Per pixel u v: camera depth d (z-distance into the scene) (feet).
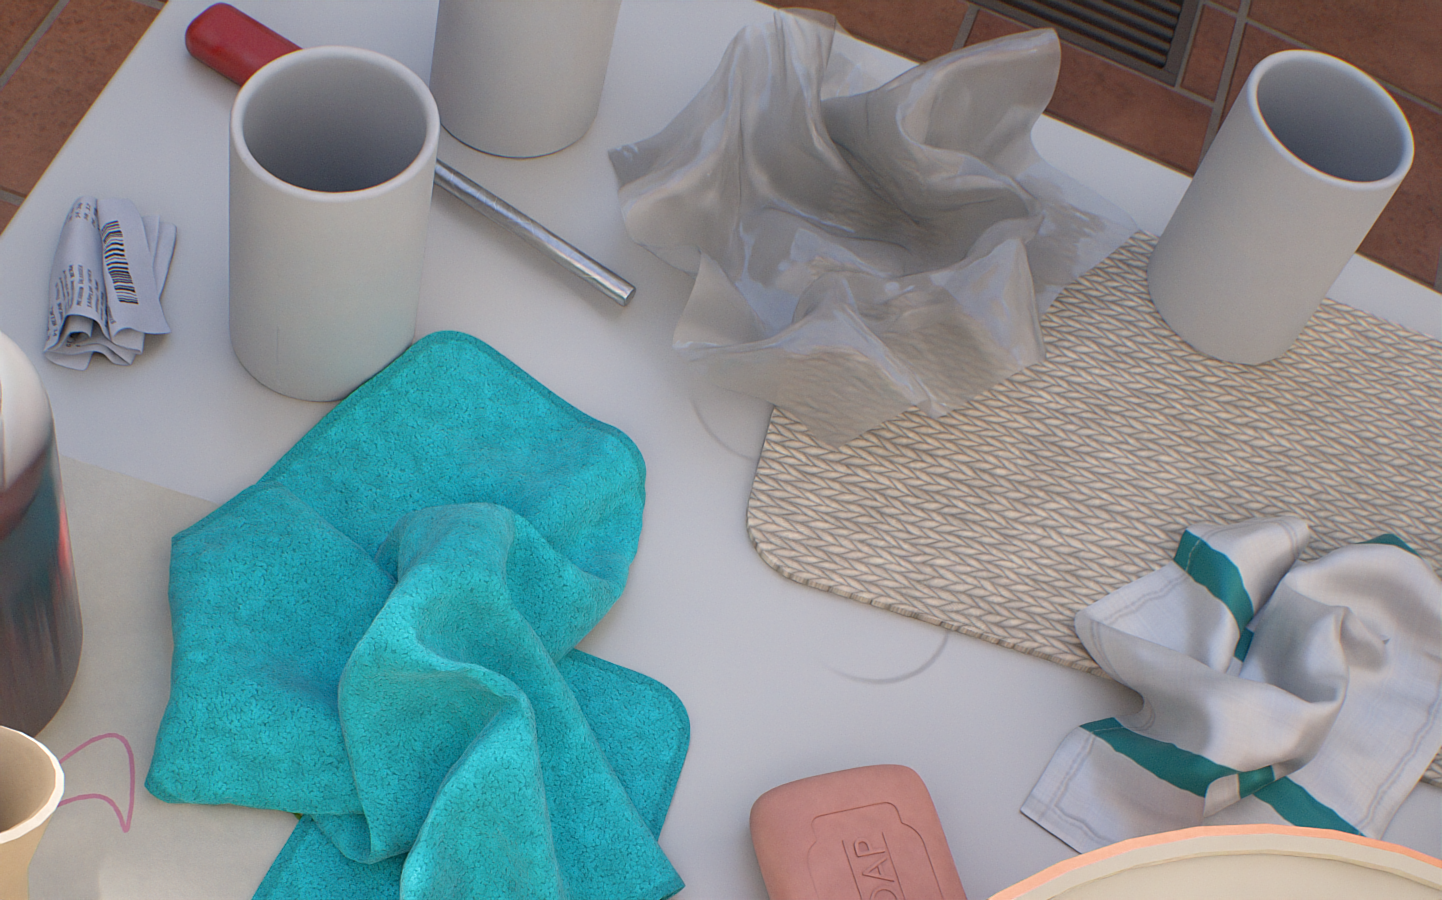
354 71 2.353
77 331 2.577
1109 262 2.847
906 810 2.379
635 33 2.915
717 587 2.562
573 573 2.423
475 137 2.763
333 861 2.345
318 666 2.408
